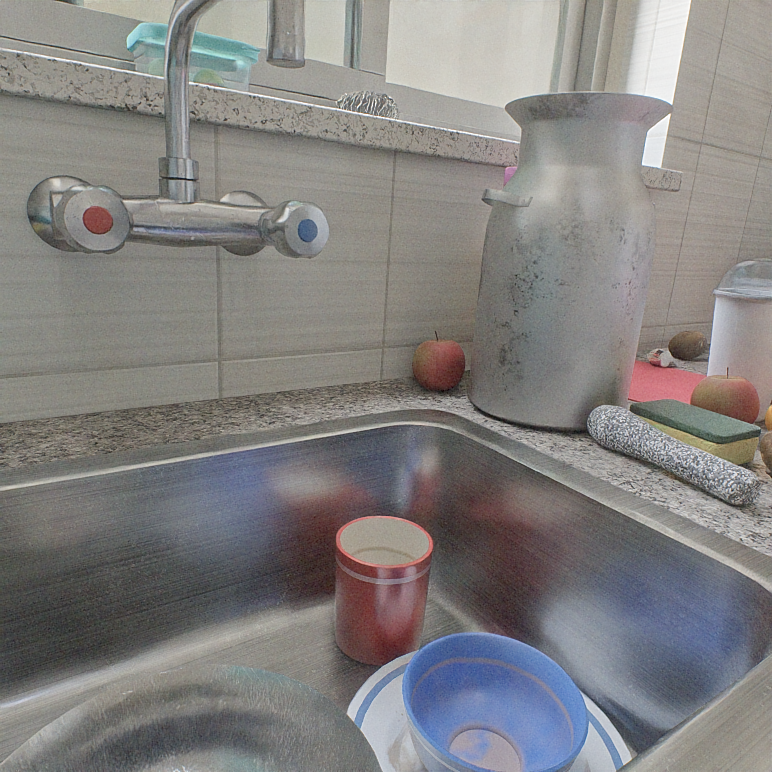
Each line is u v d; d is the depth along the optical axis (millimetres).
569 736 373
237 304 590
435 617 542
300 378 652
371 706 419
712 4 874
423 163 667
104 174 495
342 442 531
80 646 438
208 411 561
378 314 688
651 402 571
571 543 450
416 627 484
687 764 214
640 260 529
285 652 487
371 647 473
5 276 475
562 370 542
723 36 908
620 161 518
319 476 525
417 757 395
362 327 680
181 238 473
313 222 458
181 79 447
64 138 473
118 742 341
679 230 980
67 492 410
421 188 675
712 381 581
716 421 524
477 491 535
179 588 473
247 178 562
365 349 691
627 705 416
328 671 471
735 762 216
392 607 463
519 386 560
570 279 520
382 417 570
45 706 417
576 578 448
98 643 445
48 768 312
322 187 607
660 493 445
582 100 492
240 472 481
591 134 509
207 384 594
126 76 472
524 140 554
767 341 599
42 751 310
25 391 505
